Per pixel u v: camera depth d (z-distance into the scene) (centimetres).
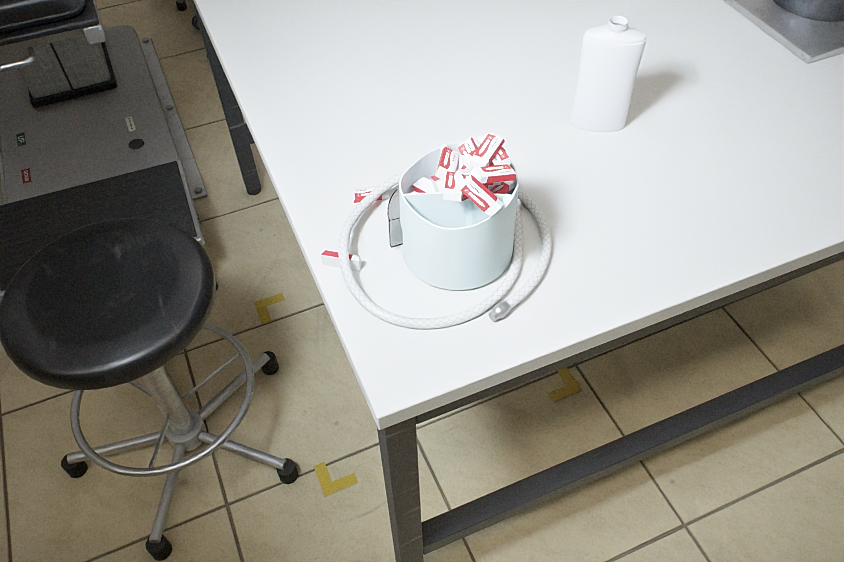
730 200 105.2
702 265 97.6
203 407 160.9
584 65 107.6
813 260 100.8
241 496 154.0
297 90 123.7
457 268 91.7
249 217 206.1
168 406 146.1
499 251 92.3
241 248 198.6
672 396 167.2
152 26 269.0
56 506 153.6
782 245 99.6
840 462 156.5
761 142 113.0
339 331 92.0
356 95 122.5
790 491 152.6
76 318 115.4
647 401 166.5
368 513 151.2
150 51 256.7
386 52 130.3
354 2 141.1
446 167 89.9
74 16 124.3
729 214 103.4
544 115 118.3
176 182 184.7
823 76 123.2
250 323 182.6
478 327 91.9
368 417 165.2
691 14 136.0
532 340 90.4
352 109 120.2
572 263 98.2
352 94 122.7
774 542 146.0
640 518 149.5
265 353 169.3
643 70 125.4
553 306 93.7
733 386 168.6
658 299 94.1
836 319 180.0
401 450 94.8
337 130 116.9
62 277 120.8
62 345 112.3
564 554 145.2
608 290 95.2
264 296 187.9
